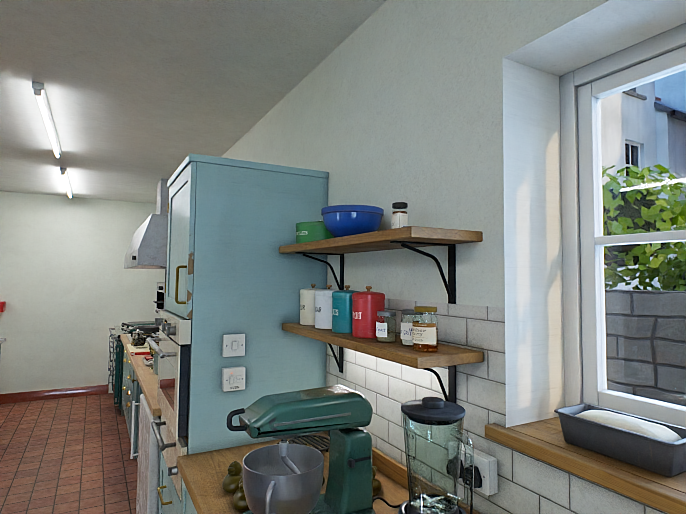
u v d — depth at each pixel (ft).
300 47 6.684
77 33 6.362
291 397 3.950
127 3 5.649
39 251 18.975
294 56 6.958
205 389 5.772
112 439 14.326
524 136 3.984
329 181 6.733
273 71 7.472
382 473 5.139
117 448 13.584
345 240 4.586
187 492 5.252
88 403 18.326
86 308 19.695
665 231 3.445
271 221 6.294
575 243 4.038
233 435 5.914
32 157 13.111
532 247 3.969
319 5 5.648
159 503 7.207
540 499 3.415
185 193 6.253
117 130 10.592
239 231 6.073
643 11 3.210
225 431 5.868
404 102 5.136
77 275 19.589
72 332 19.407
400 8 5.273
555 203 4.143
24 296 18.660
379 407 5.355
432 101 4.701
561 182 4.182
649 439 2.830
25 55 7.017
